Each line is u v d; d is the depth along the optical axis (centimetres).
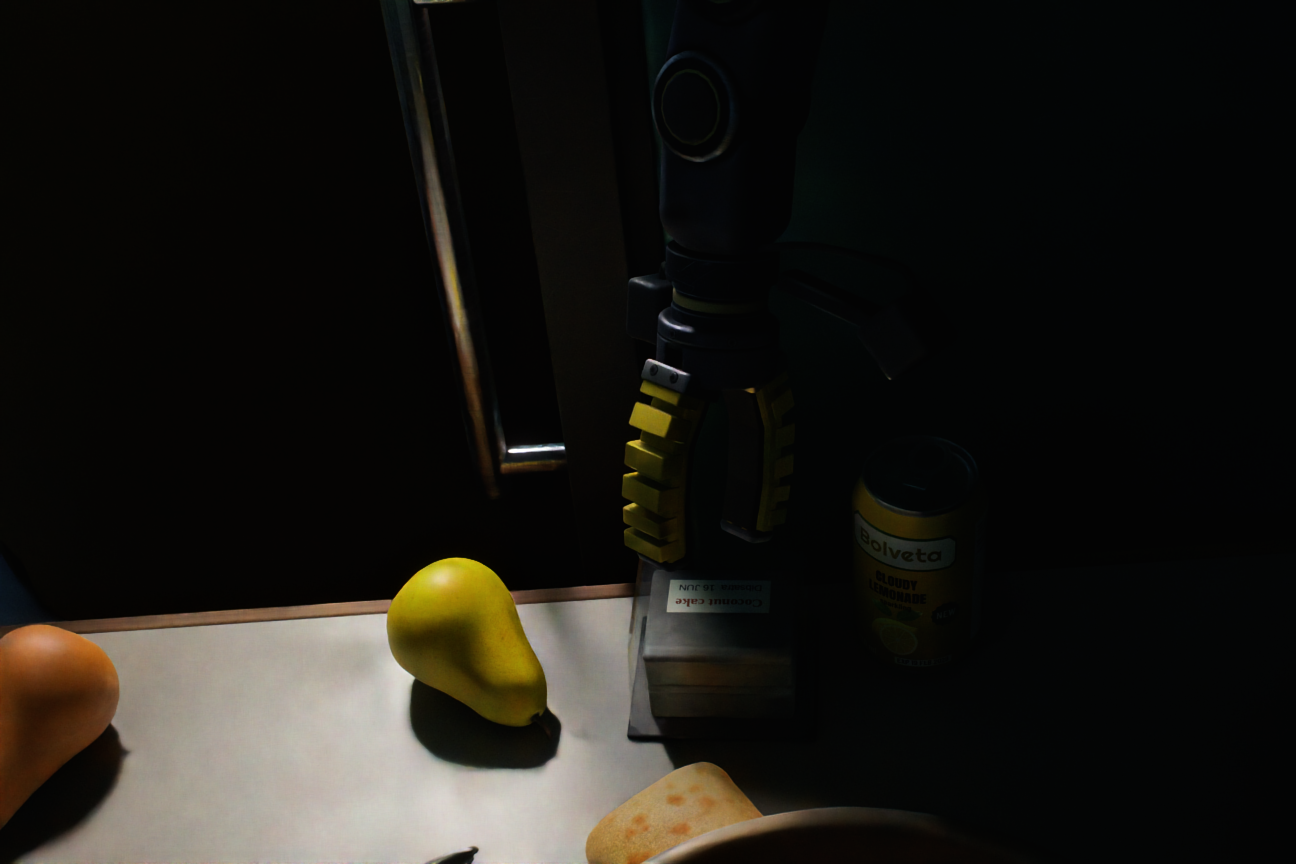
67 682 87.0
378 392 197.9
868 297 90.9
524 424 213.6
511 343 205.7
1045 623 92.0
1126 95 83.5
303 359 191.8
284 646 95.2
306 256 184.2
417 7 84.2
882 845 68.2
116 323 186.6
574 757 87.8
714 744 87.7
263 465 199.7
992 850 66.6
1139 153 85.6
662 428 71.1
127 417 195.4
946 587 85.2
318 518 206.0
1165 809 82.6
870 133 84.7
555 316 91.4
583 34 81.1
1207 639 90.3
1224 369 94.3
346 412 197.8
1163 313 91.8
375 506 207.3
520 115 83.8
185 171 174.8
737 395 74.6
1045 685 88.9
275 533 206.4
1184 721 86.4
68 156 173.3
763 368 71.6
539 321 207.9
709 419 96.1
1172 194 87.1
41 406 198.0
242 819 86.6
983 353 93.4
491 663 87.6
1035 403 95.6
